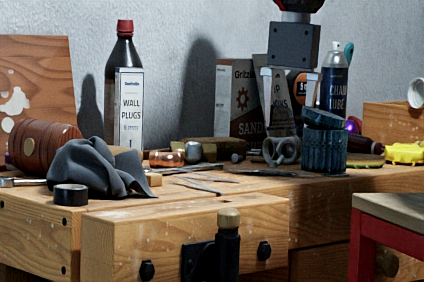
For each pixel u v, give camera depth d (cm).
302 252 185.5
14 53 201.2
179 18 229.6
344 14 263.7
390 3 274.9
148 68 225.7
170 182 180.0
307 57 202.0
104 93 207.8
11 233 163.5
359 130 257.5
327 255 189.9
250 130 225.1
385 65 276.7
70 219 152.1
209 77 237.0
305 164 198.2
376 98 275.5
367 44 270.9
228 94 220.8
